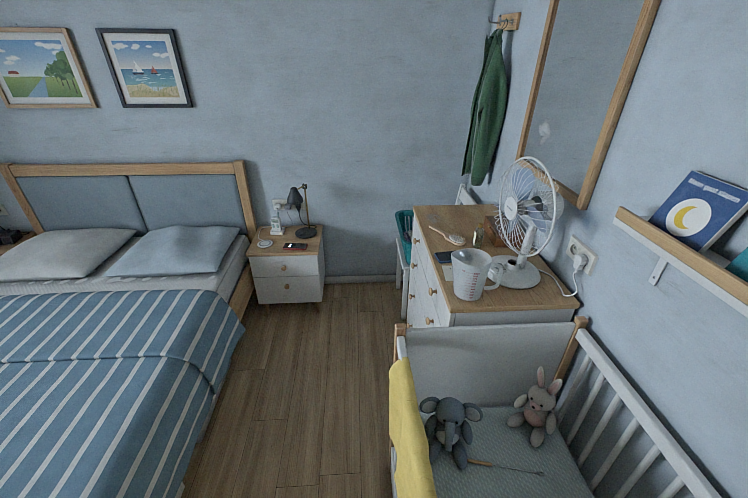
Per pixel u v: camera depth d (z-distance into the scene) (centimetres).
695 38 79.9
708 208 74.5
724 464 76.0
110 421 121.5
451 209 187.7
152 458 119.8
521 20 161.4
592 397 112.6
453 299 122.4
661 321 90.9
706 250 77.1
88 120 208.6
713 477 78.5
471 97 215.8
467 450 118.9
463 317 122.5
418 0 188.1
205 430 176.1
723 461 76.2
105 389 132.4
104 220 235.2
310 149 226.2
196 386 149.5
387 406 188.5
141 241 216.2
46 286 189.1
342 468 161.1
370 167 235.1
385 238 265.0
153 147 219.1
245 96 207.3
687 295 83.6
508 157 178.9
